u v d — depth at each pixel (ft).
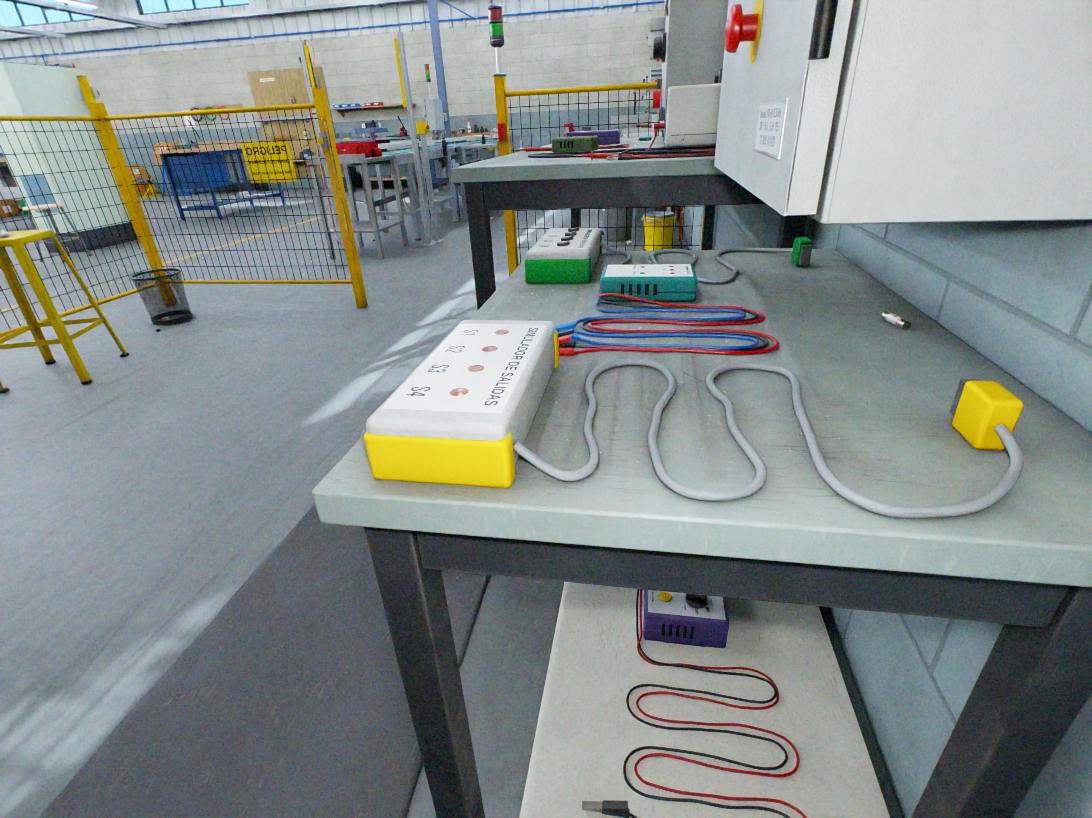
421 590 1.445
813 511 1.115
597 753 2.396
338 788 2.983
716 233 8.936
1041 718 1.282
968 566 1.051
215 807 2.925
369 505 1.246
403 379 7.905
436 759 1.811
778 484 1.201
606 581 1.339
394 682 3.543
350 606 4.130
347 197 31.291
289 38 33.674
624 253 3.317
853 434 1.373
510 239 10.076
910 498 1.138
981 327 1.800
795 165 1.229
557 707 2.594
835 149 1.196
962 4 1.047
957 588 1.175
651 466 1.286
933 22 1.066
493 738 3.200
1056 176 1.146
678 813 2.175
